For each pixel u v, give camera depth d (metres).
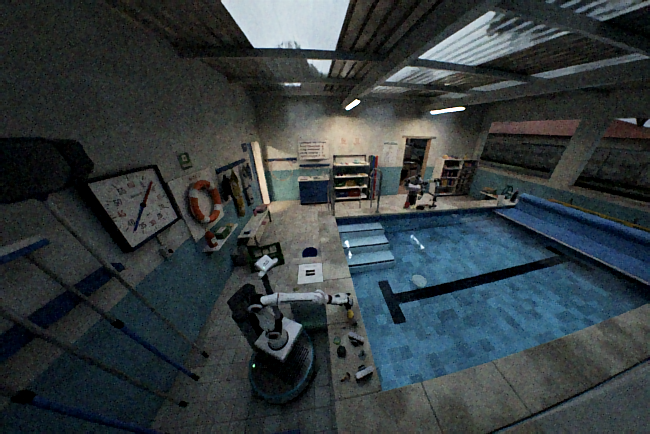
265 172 5.212
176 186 1.706
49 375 0.718
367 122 4.977
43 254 0.758
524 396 0.810
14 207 0.673
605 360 0.911
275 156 5.060
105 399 0.925
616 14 1.024
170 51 1.645
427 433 0.721
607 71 1.548
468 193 6.283
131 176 1.214
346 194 5.803
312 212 4.920
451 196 6.159
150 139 1.431
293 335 1.306
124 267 1.075
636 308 1.197
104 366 0.846
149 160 1.419
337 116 4.786
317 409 1.315
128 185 1.189
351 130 5.025
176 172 1.734
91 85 0.987
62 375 0.763
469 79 2.910
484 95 2.992
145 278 1.310
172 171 1.680
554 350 0.995
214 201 2.339
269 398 1.215
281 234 3.864
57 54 0.818
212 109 2.447
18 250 0.627
